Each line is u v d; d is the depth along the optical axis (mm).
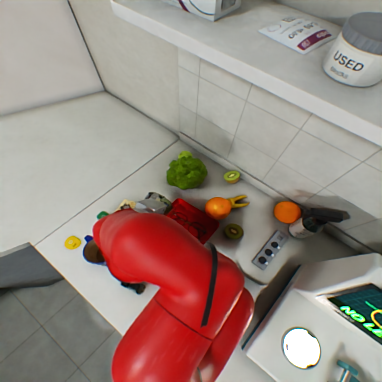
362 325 456
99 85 1017
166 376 199
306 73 278
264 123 581
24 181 799
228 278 241
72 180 810
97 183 810
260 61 286
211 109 670
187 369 209
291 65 285
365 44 229
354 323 467
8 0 658
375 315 416
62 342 1281
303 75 276
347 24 241
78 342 1285
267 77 276
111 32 705
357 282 399
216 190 821
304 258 716
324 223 615
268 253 703
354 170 516
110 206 769
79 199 776
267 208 796
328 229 744
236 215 777
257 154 694
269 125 575
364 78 257
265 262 689
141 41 650
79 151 874
